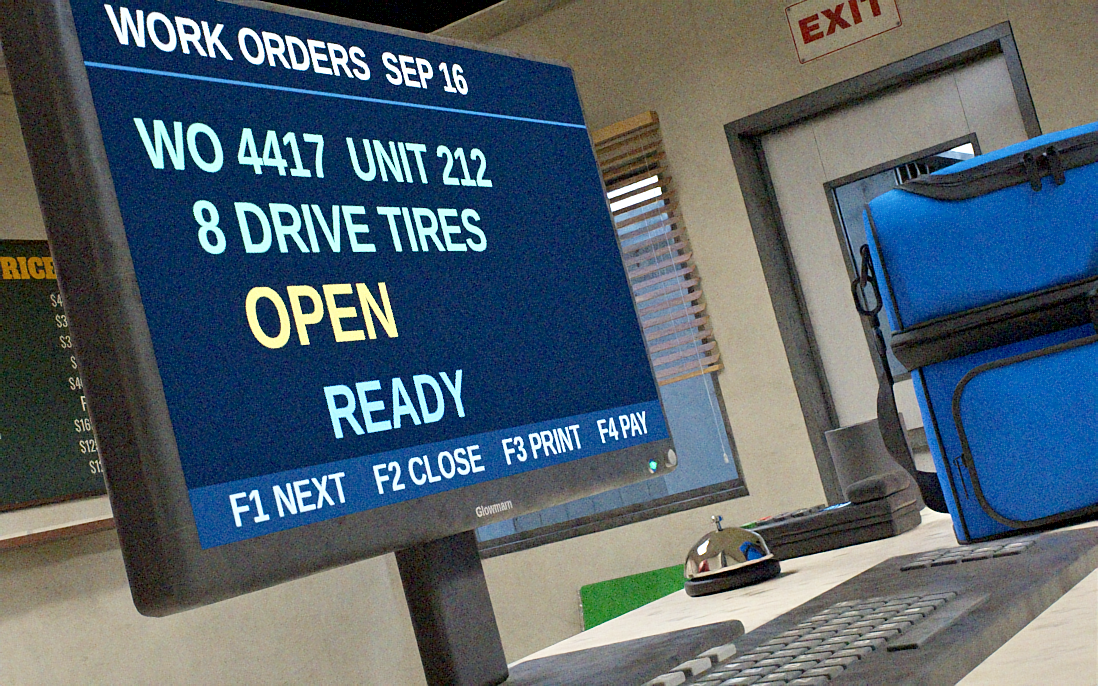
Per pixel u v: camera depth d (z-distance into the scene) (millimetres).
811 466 5302
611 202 5556
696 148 5443
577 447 1099
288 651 5442
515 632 5880
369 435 909
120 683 4801
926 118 5216
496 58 1148
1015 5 4918
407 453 934
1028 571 895
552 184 1169
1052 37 4870
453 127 1074
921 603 841
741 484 5533
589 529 5782
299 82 942
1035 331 1249
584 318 1156
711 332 5416
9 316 4797
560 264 1147
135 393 773
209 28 885
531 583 5838
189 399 795
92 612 4783
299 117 933
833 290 5393
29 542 4396
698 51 5422
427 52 1071
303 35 958
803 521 1557
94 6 813
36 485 4714
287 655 5432
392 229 982
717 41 5388
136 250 792
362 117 987
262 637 5355
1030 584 846
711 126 5413
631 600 5480
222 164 864
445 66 1086
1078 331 1245
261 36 923
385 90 1016
